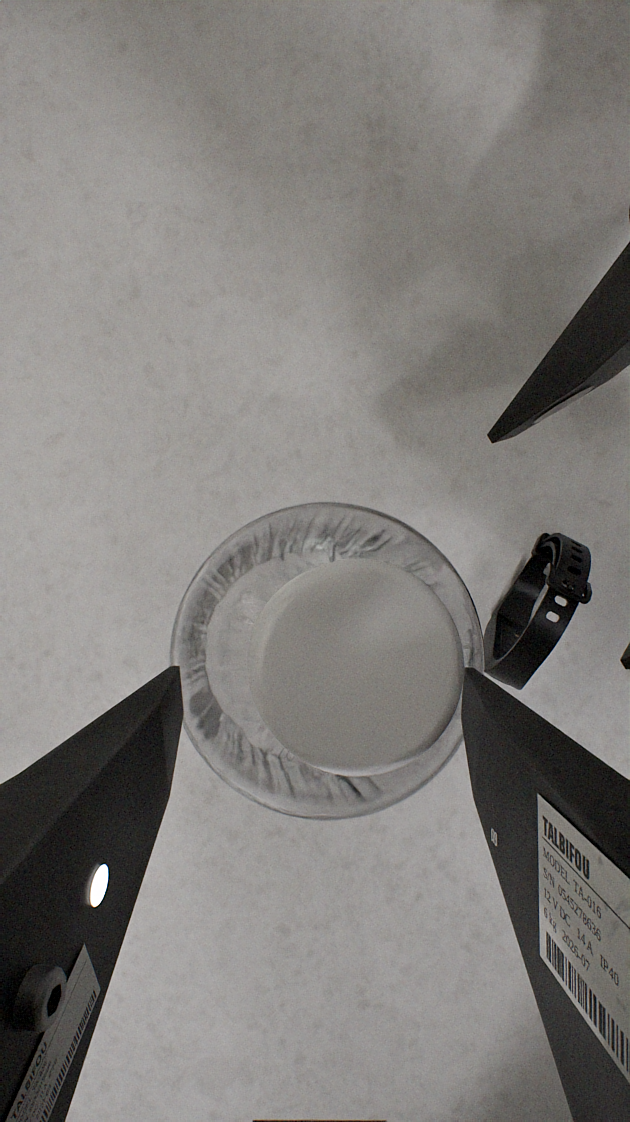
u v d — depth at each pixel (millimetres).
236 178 324
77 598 328
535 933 94
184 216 325
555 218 313
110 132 328
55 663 329
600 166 312
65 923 83
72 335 329
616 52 311
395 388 318
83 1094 326
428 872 315
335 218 320
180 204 326
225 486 323
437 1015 314
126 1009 325
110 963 96
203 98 325
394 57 319
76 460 328
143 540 326
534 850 93
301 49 322
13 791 85
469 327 315
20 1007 72
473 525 315
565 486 312
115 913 97
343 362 319
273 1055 320
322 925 319
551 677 312
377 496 318
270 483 322
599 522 311
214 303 324
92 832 88
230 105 324
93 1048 326
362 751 93
